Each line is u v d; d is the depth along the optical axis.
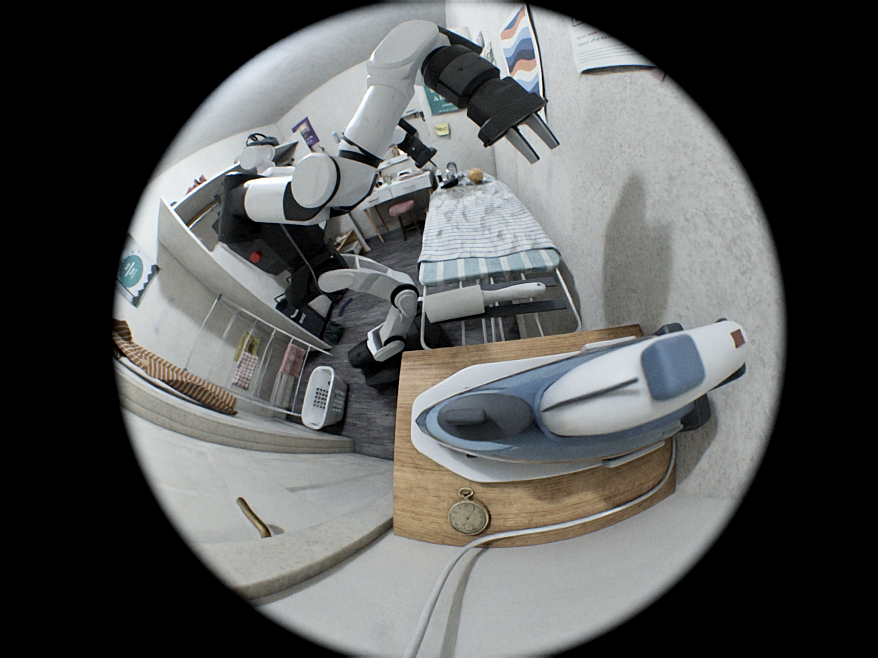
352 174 0.167
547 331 0.676
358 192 0.204
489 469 0.156
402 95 0.108
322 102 0.704
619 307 0.243
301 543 0.064
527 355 0.223
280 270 0.426
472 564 0.091
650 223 0.128
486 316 0.324
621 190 0.155
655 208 0.109
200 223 0.424
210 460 0.153
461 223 0.499
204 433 0.216
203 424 0.227
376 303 1.698
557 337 0.224
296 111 0.660
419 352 0.263
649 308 0.170
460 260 0.406
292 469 0.410
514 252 0.380
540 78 0.128
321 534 0.091
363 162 0.163
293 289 0.510
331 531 0.102
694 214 0.056
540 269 0.350
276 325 1.157
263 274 1.196
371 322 1.584
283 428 0.819
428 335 1.131
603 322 0.301
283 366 1.033
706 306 0.072
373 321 1.584
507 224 0.448
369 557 0.088
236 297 0.789
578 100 0.108
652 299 0.162
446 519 0.144
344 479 0.481
